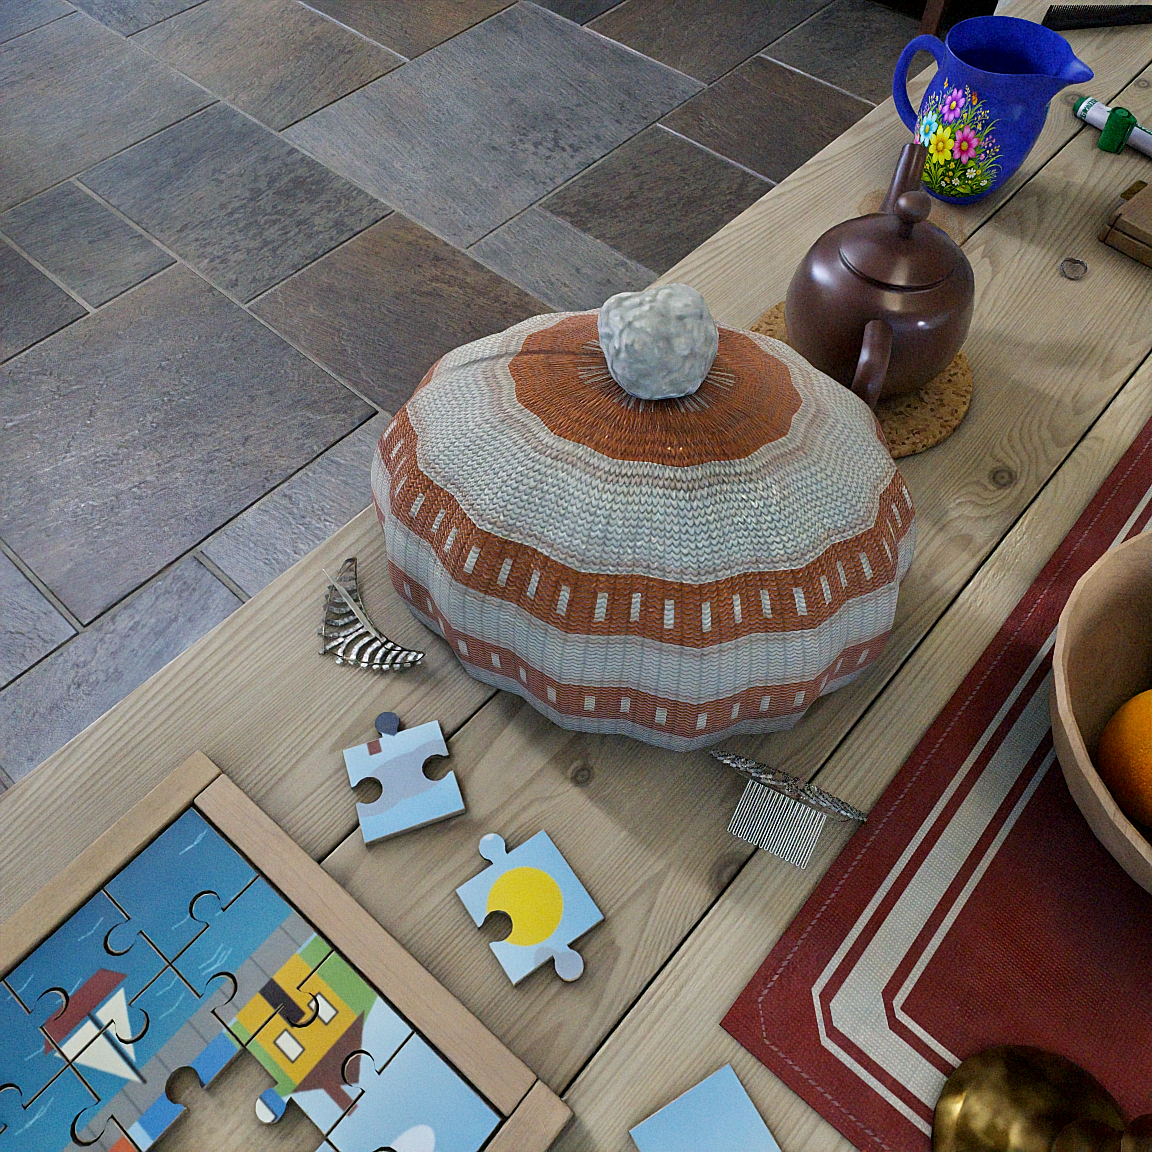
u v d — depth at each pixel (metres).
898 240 0.592
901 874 0.497
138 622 1.456
